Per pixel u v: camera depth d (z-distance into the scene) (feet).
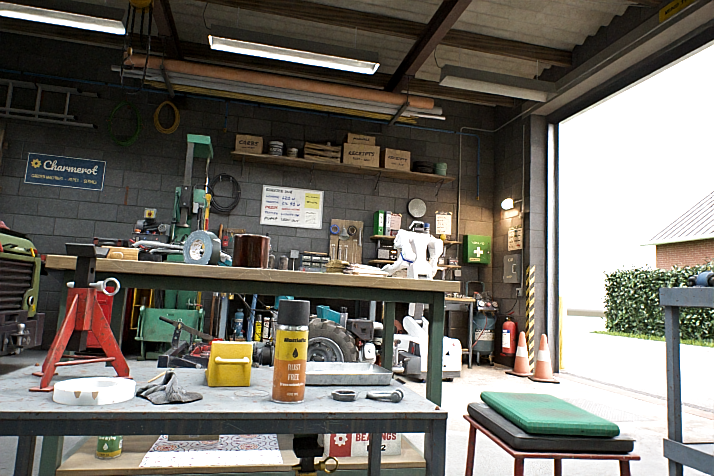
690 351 31.024
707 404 12.832
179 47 16.236
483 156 20.735
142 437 5.014
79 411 2.555
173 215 15.842
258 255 4.599
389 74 18.417
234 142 18.361
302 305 3.086
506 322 17.900
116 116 17.491
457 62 17.555
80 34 16.010
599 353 26.150
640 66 13.974
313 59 14.375
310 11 14.117
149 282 4.355
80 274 3.360
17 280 11.704
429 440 3.020
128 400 2.851
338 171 19.089
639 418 10.648
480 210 20.426
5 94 16.729
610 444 3.463
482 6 14.075
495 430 3.745
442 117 17.259
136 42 16.397
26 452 3.682
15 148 16.614
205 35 16.365
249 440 5.107
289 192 18.603
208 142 15.828
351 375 3.682
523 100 18.856
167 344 15.368
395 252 18.684
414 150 20.029
